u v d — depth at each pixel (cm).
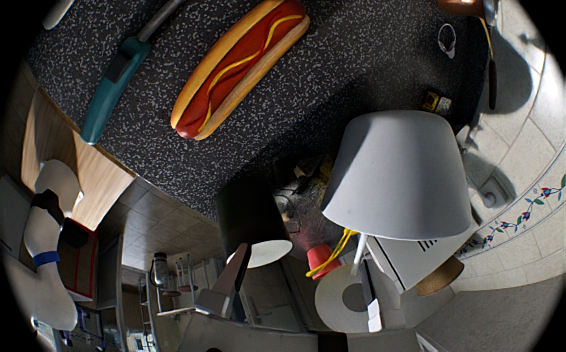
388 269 42.4
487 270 33.1
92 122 8.1
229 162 21.0
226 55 10.5
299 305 168.0
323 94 18.4
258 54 10.7
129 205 119.1
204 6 8.2
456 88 24.1
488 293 29.5
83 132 8.1
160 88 11.8
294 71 15.4
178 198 21.9
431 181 11.4
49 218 13.6
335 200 17.5
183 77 12.1
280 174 25.9
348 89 18.8
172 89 12.4
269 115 18.3
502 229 25.3
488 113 21.0
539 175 10.0
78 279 73.8
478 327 19.6
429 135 11.9
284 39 10.8
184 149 17.3
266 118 18.5
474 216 38.4
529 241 13.6
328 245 63.5
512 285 18.1
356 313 28.1
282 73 15.2
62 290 10.8
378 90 20.1
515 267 18.3
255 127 18.8
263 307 110.9
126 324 194.2
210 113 12.9
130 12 5.4
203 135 14.2
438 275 38.1
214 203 25.4
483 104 21.3
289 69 15.1
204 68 10.3
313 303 165.4
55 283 9.5
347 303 30.5
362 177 15.0
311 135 22.5
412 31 13.7
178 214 151.6
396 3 10.6
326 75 16.7
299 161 24.2
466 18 10.5
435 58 17.5
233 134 18.5
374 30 13.4
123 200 112.7
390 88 20.3
